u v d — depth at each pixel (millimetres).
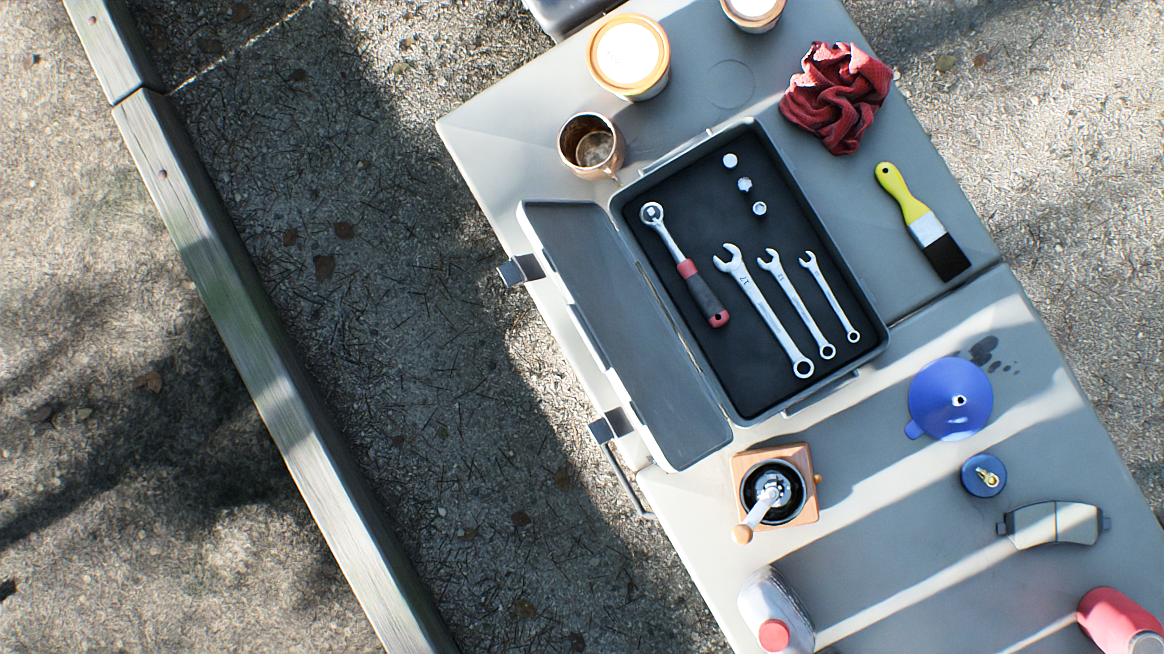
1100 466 1583
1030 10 2354
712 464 1685
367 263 2593
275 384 2499
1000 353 1618
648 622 2438
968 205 1638
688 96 1719
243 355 2517
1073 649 1576
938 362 1623
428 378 2553
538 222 1486
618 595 2452
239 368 2518
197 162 2663
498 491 2507
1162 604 1556
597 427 1362
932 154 1650
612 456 1760
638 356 1516
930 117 2383
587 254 1559
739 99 1705
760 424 1676
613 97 1740
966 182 2363
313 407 2524
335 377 2593
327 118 2629
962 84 2374
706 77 1715
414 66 2597
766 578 1543
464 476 2527
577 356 1730
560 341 1737
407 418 2558
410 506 2546
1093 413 1591
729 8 1640
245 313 2521
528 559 2492
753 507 1556
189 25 2710
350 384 2583
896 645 1623
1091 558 1579
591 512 2472
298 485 2480
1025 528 1582
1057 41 2341
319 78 2639
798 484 1548
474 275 2546
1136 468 2270
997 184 2351
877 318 1594
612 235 1656
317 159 2625
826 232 1607
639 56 1643
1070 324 2309
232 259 2553
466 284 2548
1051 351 1605
